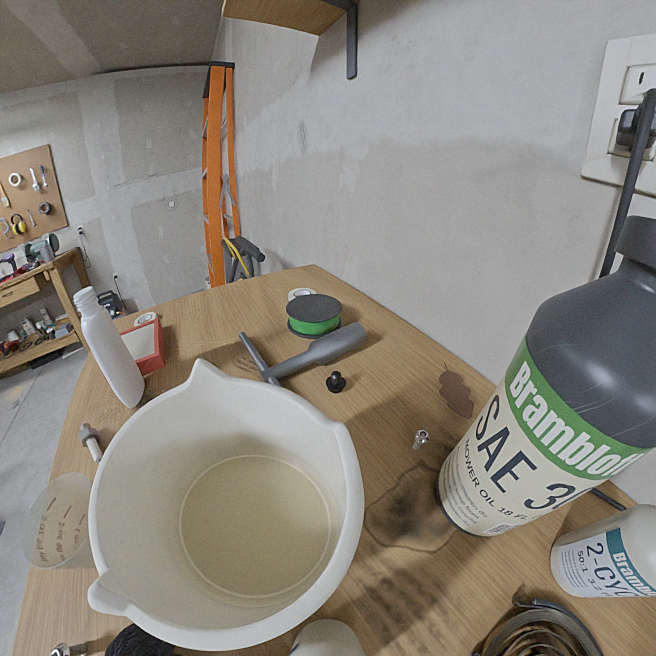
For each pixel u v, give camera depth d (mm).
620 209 57
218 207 1090
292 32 299
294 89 394
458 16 100
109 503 54
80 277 1522
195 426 113
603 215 101
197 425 114
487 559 98
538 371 71
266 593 69
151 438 91
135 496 72
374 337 323
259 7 162
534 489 68
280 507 111
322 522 105
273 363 280
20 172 760
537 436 68
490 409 108
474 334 270
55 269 1066
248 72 571
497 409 99
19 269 894
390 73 205
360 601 88
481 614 68
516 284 202
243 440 135
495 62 107
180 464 111
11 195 787
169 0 429
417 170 257
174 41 747
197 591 58
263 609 54
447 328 308
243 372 266
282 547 92
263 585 73
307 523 104
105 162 1175
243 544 90
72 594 53
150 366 251
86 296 143
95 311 155
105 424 181
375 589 95
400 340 318
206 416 115
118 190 1380
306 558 87
